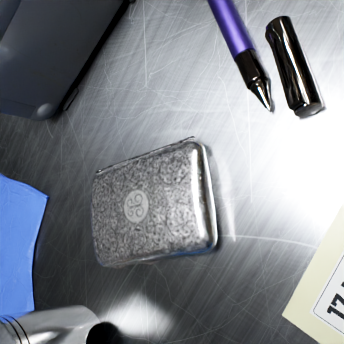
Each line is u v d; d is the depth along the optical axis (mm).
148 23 277
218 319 210
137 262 235
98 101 298
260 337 194
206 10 247
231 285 208
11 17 241
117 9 289
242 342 200
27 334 220
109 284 262
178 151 224
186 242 211
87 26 282
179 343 222
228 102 226
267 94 203
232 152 220
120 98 283
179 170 220
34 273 315
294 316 184
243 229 209
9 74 268
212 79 236
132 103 275
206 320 214
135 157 252
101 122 292
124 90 282
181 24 258
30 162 342
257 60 208
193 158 217
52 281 299
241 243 208
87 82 310
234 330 203
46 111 310
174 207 217
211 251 218
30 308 309
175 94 252
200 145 221
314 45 200
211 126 231
